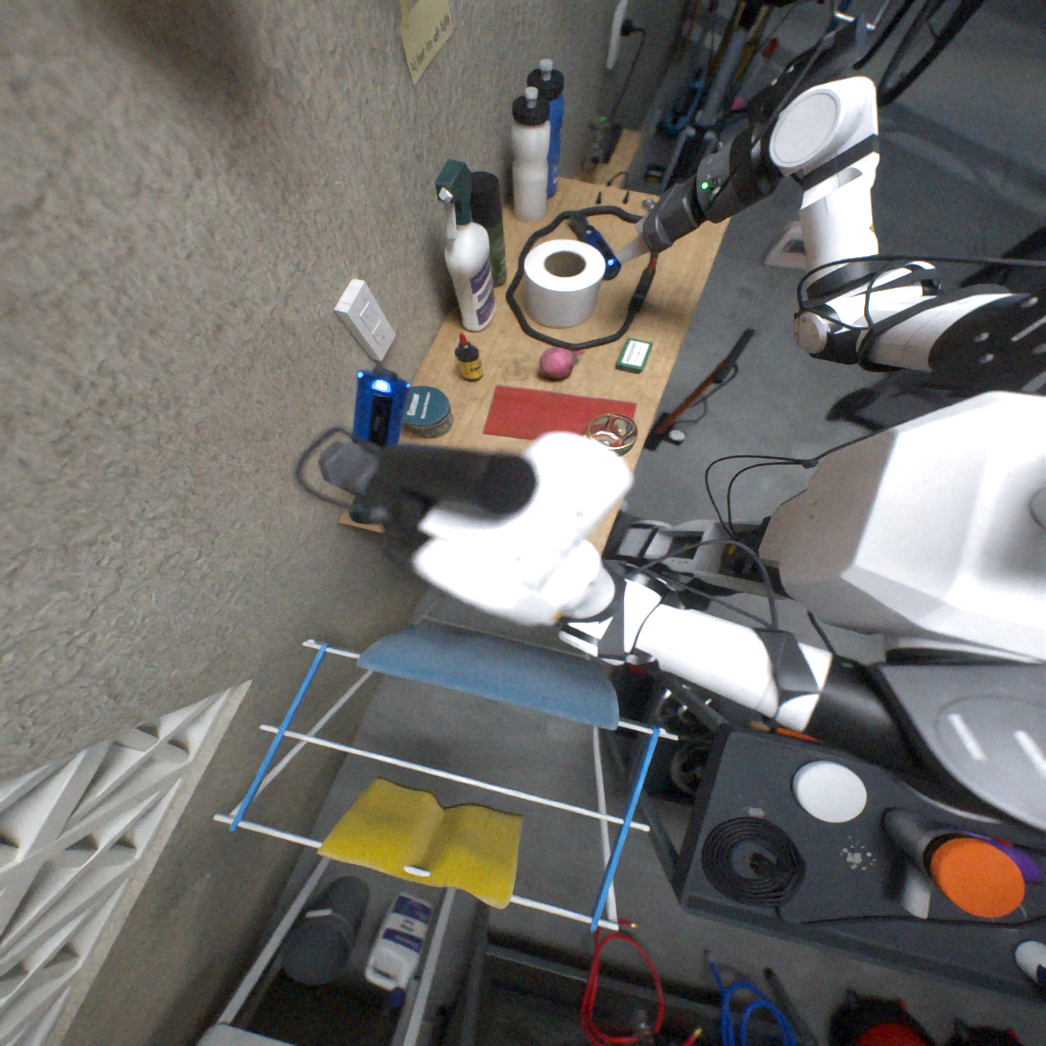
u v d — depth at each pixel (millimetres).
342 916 1186
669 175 1102
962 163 1971
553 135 696
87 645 349
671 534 844
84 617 337
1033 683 212
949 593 230
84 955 539
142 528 354
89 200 240
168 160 268
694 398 1306
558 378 735
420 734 1431
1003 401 255
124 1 222
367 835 586
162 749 529
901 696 231
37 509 276
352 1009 1247
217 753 615
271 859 1075
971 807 216
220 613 495
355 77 377
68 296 248
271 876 1136
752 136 402
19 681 309
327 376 509
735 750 690
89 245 248
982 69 2098
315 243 409
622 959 1298
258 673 636
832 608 313
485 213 608
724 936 1313
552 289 651
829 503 345
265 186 337
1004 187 1942
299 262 400
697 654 316
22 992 498
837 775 662
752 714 1007
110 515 324
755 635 313
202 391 357
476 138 619
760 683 282
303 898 1162
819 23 2159
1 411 240
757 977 1291
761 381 1723
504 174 763
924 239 1878
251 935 1181
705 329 1773
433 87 483
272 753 583
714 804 644
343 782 1399
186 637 457
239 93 292
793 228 1651
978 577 227
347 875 1342
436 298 702
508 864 591
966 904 536
